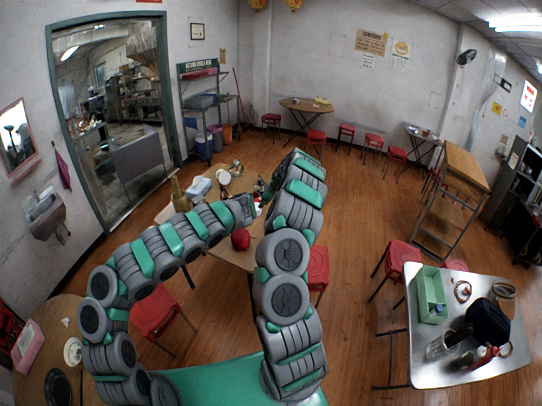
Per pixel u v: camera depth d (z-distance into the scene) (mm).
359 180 2941
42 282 879
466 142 2843
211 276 1619
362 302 1492
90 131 2265
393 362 1077
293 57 3304
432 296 740
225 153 3358
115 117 4948
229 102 3831
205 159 3070
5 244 490
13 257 568
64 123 1012
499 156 2560
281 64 3446
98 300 270
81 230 1403
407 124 3195
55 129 937
